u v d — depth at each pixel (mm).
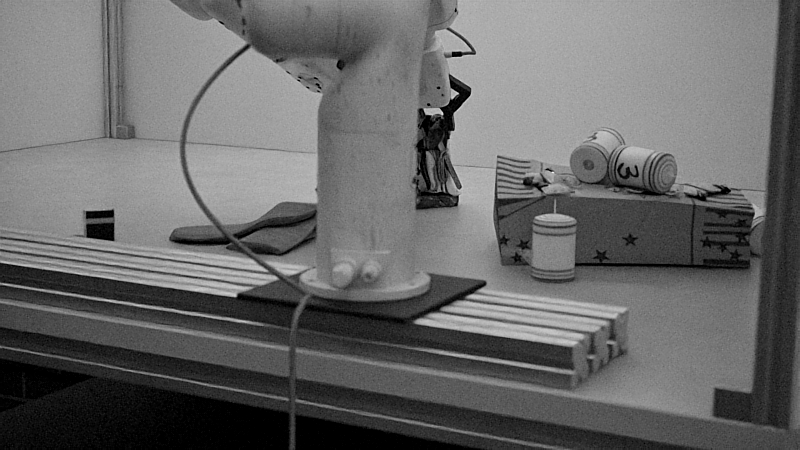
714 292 1498
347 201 1228
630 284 1531
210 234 1716
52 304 1378
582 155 1642
